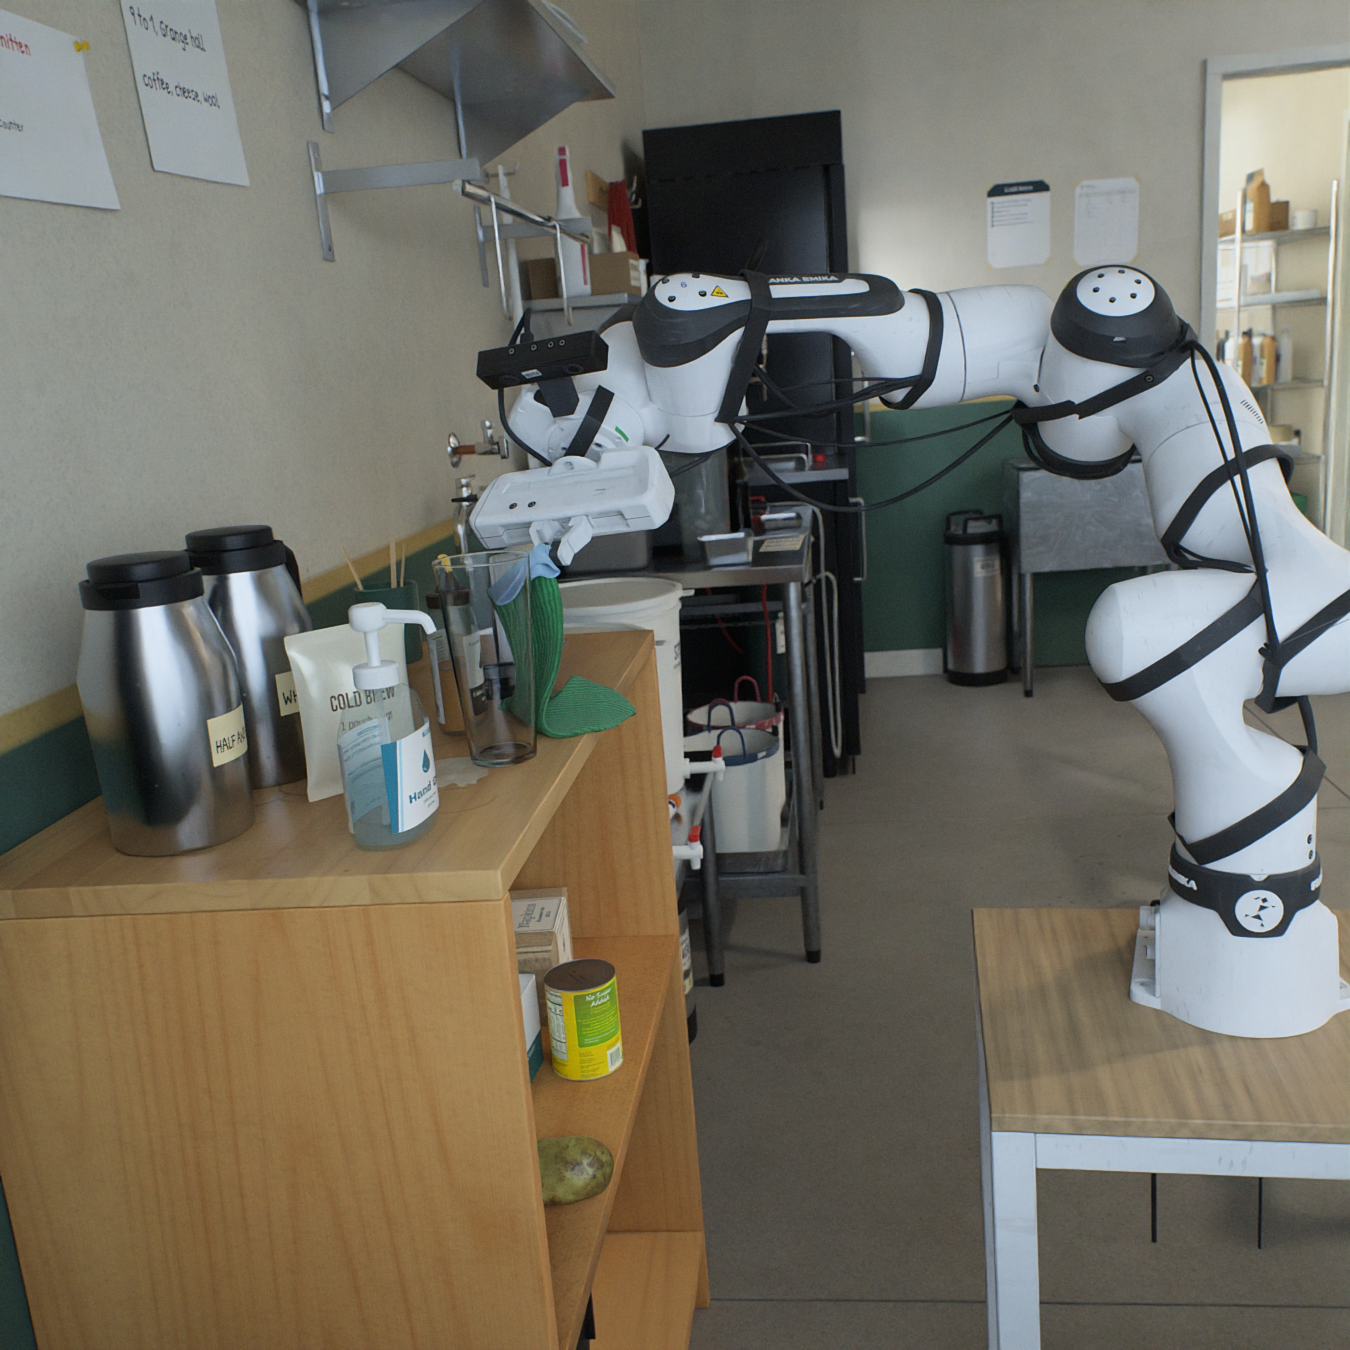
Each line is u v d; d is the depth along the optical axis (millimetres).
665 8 4800
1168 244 4817
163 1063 966
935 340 1315
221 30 1476
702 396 1311
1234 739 1111
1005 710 4691
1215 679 1100
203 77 1420
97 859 992
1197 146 4732
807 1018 2653
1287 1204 2010
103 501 1190
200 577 988
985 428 5034
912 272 4927
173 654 958
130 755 963
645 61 4849
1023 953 1337
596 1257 1158
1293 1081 1086
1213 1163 1051
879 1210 2062
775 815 2918
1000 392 1369
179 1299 1015
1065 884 3195
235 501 1443
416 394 2073
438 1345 1001
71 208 1167
